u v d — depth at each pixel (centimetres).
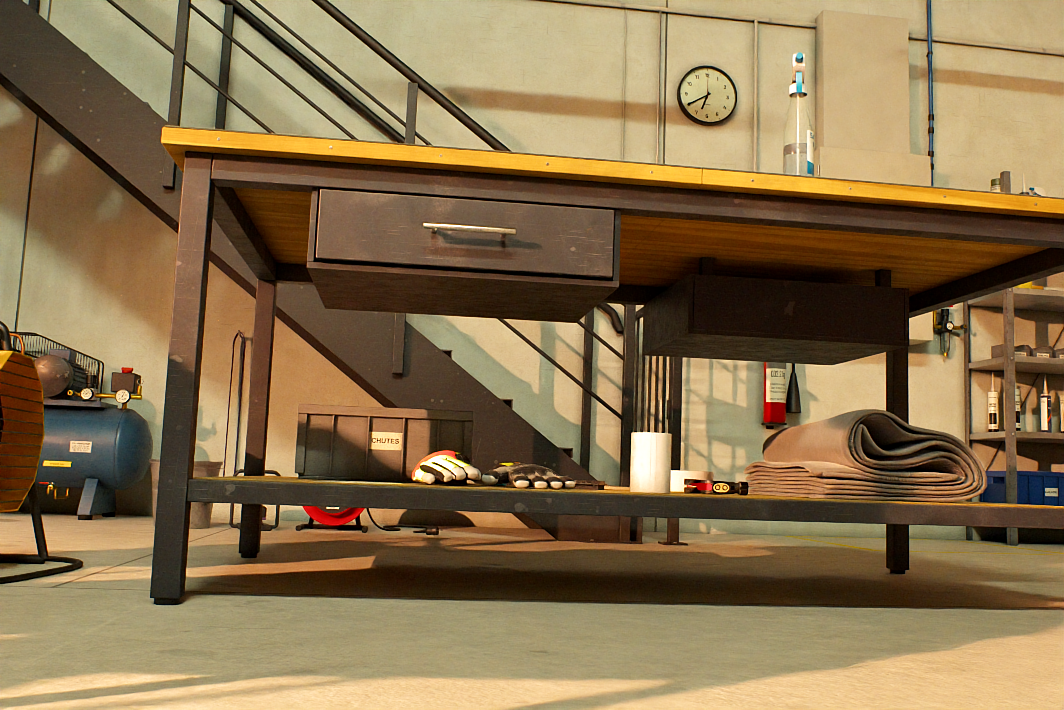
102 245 470.0
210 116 483.8
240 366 472.6
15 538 300.6
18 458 230.2
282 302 389.2
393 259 184.5
